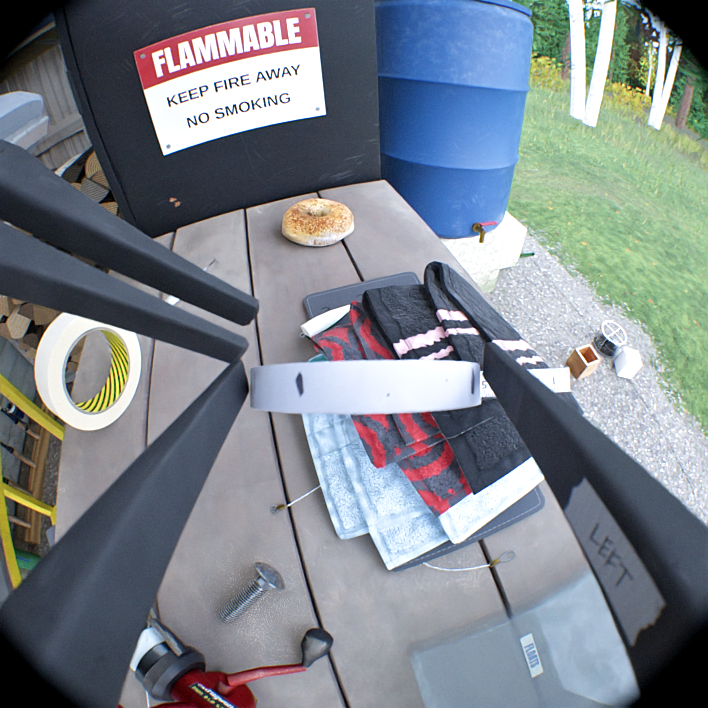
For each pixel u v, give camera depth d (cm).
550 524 20.3
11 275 5.7
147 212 47.0
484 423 20.3
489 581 18.4
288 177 51.0
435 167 95.8
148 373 31.8
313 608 18.6
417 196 107.6
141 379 31.1
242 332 34.1
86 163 72.3
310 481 24.3
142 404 29.2
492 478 19.1
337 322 32.4
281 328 34.1
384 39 71.4
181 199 47.7
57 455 113.2
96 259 8.6
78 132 90.0
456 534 19.2
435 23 59.4
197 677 12.4
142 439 27.0
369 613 17.9
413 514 19.9
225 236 46.6
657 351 126.3
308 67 37.3
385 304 26.0
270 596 18.9
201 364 31.9
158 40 27.0
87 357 33.7
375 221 45.7
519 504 21.2
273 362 31.5
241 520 22.5
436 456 20.8
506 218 129.3
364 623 17.5
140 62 28.4
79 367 32.8
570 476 5.4
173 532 5.6
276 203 51.7
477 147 88.3
